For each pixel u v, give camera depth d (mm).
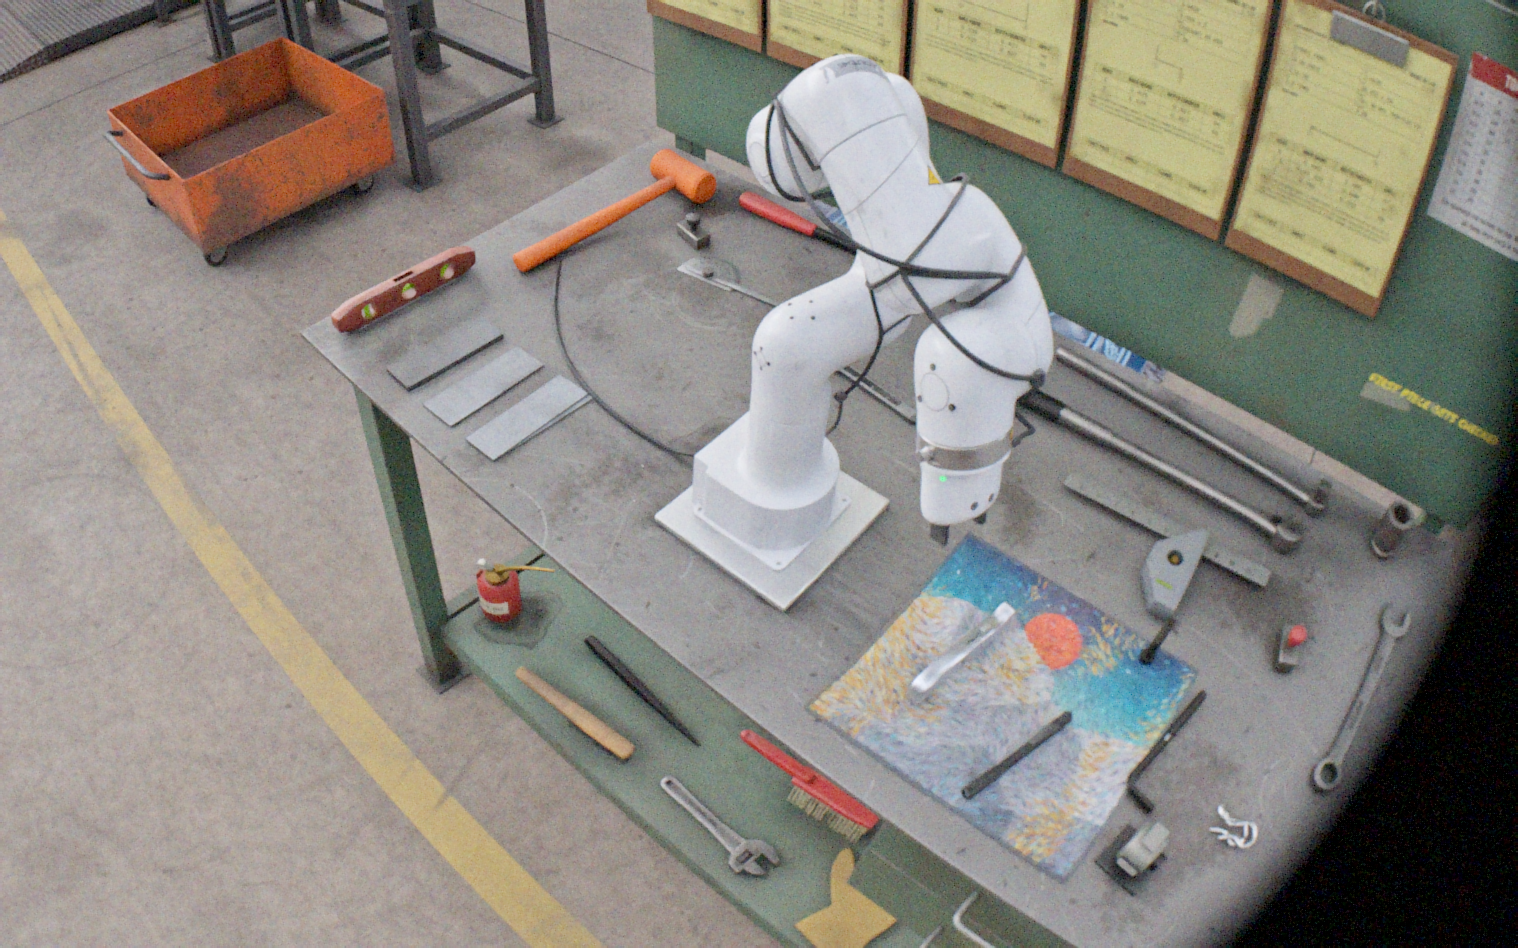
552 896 1396
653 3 1587
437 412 1258
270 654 1945
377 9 4360
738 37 1463
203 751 1743
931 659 823
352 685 1858
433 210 3306
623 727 1497
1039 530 916
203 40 4822
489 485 1145
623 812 1389
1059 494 948
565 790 1585
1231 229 876
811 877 1172
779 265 1401
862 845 1196
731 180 1602
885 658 840
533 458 1171
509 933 1342
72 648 1986
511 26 4446
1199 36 847
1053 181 1110
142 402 2688
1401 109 641
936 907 738
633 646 1638
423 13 4056
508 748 1685
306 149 3146
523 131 3656
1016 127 1108
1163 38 889
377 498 2299
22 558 2228
